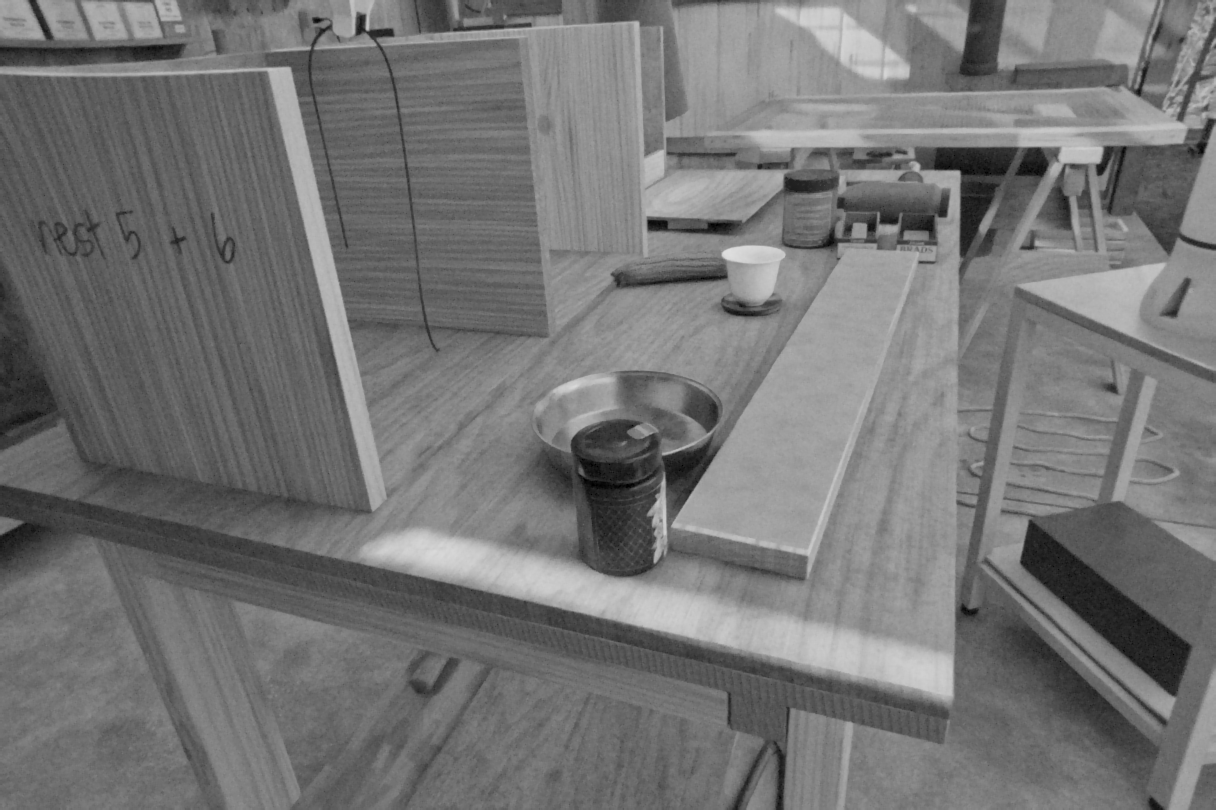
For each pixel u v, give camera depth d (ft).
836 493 1.837
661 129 5.037
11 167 1.819
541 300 2.711
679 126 15.761
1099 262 7.240
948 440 2.049
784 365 2.375
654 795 3.126
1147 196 14.346
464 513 1.886
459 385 2.450
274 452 1.941
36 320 2.037
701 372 2.519
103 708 4.915
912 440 2.060
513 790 3.186
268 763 3.081
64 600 5.887
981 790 4.039
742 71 14.832
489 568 1.692
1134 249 11.660
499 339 2.778
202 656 2.721
